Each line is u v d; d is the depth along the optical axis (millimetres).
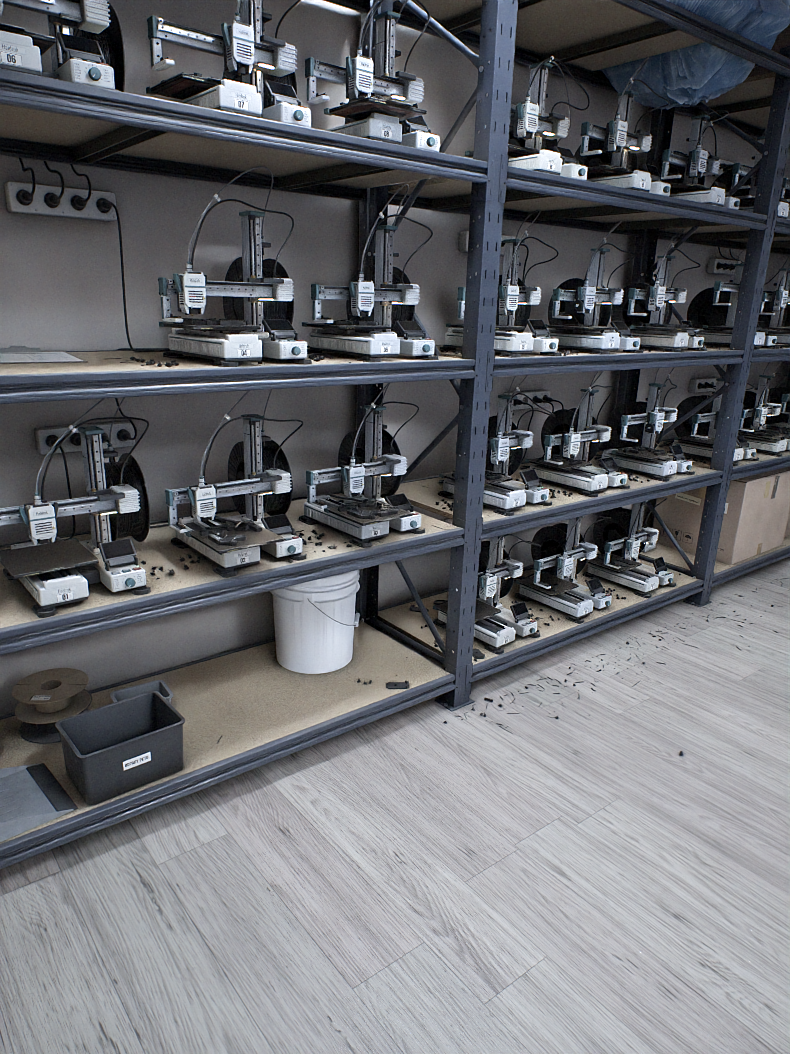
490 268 2096
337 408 2675
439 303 2839
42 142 1815
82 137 1740
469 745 2314
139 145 1815
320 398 2619
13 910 1649
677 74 2686
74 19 1494
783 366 4714
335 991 1480
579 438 2796
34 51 1339
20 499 2088
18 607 1648
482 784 2129
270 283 1925
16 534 2106
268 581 1916
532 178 2115
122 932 1601
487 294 2115
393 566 3055
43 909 1654
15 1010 1421
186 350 1856
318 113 2334
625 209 2574
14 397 1424
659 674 2799
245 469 2081
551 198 2506
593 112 3080
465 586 2390
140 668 2460
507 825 1965
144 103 1430
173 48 2026
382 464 2310
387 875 1782
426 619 2597
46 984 1476
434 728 2401
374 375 1945
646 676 2781
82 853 1822
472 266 2102
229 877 1761
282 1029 1400
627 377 3561
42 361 1682
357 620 2521
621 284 3490
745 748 2344
